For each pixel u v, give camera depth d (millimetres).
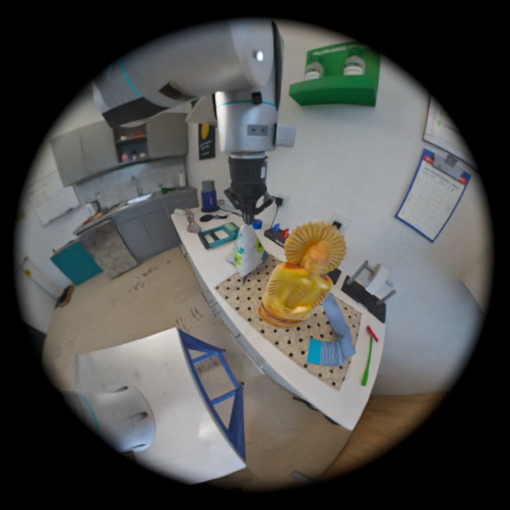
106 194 847
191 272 1412
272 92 67
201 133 765
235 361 739
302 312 185
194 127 829
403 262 225
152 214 1192
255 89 61
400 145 107
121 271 1140
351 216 336
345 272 418
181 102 55
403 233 206
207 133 702
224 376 633
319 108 203
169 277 1301
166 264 1458
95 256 771
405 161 120
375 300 293
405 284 228
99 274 1048
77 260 689
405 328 225
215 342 842
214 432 69
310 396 128
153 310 940
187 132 985
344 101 129
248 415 405
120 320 734
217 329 936
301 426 309
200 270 371
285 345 218
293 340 226
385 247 270
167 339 198
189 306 1066
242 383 574
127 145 698
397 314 260
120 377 90
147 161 1045
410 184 136
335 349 191
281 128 110
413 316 199
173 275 1334
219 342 847
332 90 107
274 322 230
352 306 296
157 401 88
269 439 246
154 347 175
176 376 142
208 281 342
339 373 154
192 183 1493
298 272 156
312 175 378
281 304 201
